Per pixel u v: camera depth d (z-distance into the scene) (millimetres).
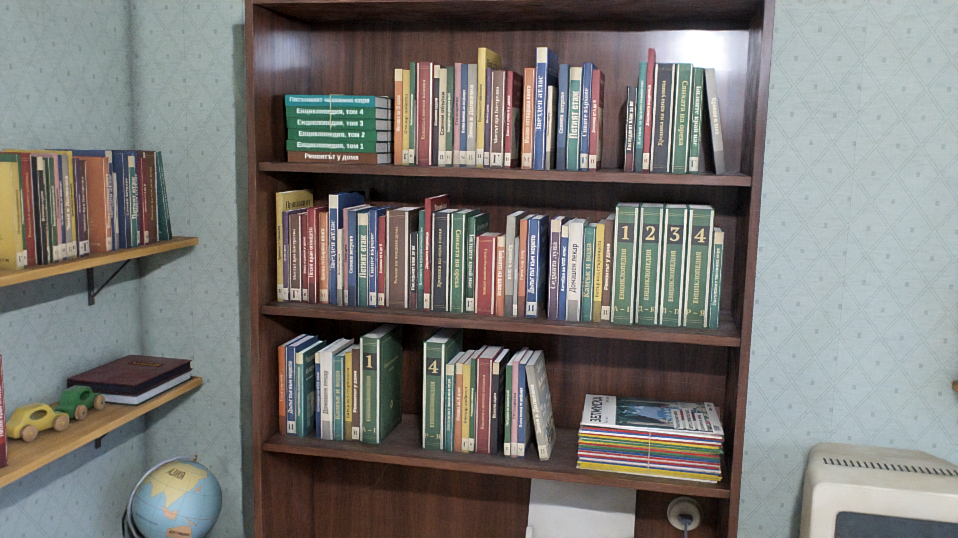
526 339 2033
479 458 1837
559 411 2042
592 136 1708
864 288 1883
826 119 1850
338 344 1979
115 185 1860
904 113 1816
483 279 1801
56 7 1901
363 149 1825
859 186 1855
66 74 1943
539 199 1979
